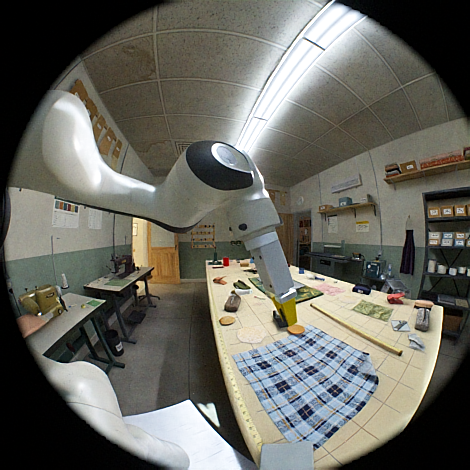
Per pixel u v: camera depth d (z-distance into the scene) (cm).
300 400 18.9
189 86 91.5
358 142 169.1
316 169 306.2
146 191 18.3
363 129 134.5
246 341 47.8
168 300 235.7
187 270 356.6
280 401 19.7
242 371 31.8
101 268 123.7
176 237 335.4
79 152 5.6
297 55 51.7
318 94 100.0
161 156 231.7
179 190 15.8
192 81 85.4
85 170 7.6
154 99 95.0
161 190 18.5
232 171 15.7
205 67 70.2
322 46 34.4
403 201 136.3
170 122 145.0
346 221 258.0
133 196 16.1
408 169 104.8
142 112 108.3
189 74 75.0
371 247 200.9
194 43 38.5
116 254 161.5
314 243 355.9
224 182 15.7
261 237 22.2
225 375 30.1
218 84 95.9
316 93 99.3
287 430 10.1
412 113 54.1
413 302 44.1
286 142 212.7
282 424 12.1
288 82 87.1
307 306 75.7
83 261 88.7
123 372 55.9
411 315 35.1
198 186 14.9
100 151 94.3
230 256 396.1
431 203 87.6
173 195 16.7
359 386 16.8
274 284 21.1
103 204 12.3
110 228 151.2
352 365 26.0
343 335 43.3
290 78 81.3
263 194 22.7
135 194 16.5
